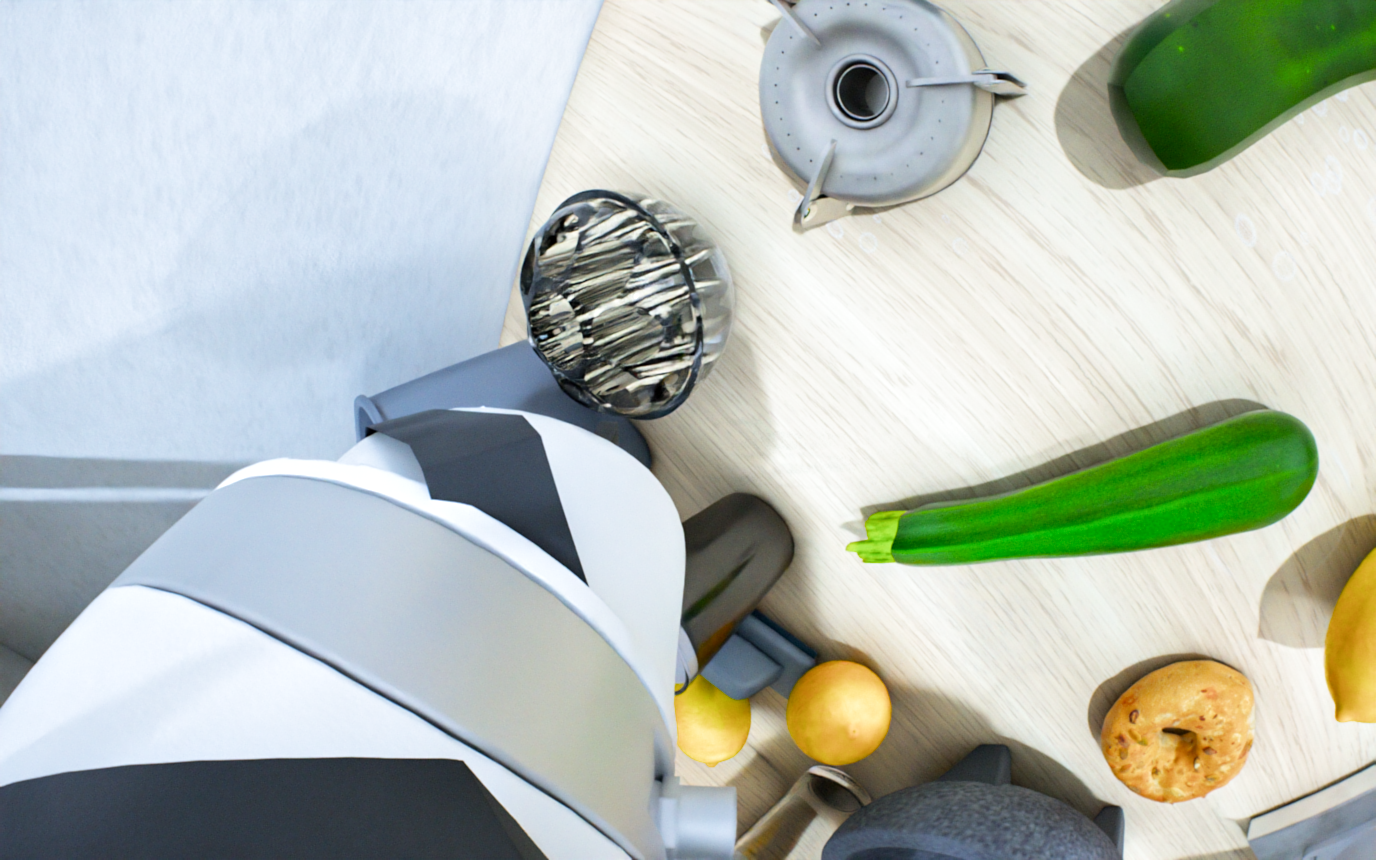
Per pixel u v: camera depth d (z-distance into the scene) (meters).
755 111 0.230
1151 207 0.145
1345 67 0.057
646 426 0.368
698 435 0.340
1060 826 0.198
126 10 0.092
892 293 0.228
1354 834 0.098
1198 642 0.180
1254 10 0.068
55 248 0.127
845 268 0.237
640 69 0.256
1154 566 0.188
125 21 0.095
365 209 0.258
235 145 0.174
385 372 0.373
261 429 0.311
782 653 0.348
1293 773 0.146
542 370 0.362
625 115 0.275
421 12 0.191
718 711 0.385
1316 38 0.058
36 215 0.111
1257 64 0.075
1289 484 0.113
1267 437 0.120
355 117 0.212
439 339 0.393
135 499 0.248
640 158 0.281
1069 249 0.172
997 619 0.253
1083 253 0.169
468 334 0.415
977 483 0.235
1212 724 0.159
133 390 0.207
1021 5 0.142
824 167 0.184
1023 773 0.274
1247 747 0.150
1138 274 0.158
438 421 0.077
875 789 0.373
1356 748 0.116
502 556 0.055
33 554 0.188
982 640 0.263
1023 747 0.268
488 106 0.264
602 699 0.052
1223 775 0.156
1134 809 0.225
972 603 0.260
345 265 0.276
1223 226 0.129
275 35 0.150
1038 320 0.191
